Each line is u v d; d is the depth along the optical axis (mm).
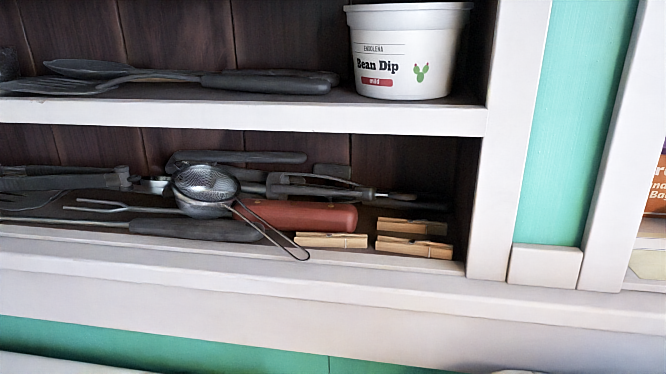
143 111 372
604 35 295
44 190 511
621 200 323
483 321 379
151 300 444
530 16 290
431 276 381
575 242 355
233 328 438
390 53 342
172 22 492
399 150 500
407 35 332
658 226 442
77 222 468
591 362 375
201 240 439
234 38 490
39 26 524
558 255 349
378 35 340
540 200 347
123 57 519
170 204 524
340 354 424
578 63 304
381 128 338
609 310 335
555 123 322
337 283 374
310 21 463
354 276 383
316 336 421
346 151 511
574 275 353
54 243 449
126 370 471
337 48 468
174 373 507
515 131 321
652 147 305
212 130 535
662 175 440
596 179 330
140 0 489
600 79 305
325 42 468
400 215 484
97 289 453
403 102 352
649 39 280
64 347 526
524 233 360
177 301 438
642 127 301
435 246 400
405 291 363
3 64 500
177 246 429
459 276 380
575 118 318
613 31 293
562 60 305
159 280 408
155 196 548
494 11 307
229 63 498
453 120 325
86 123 387
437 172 502
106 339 506
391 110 331
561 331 368
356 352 420
